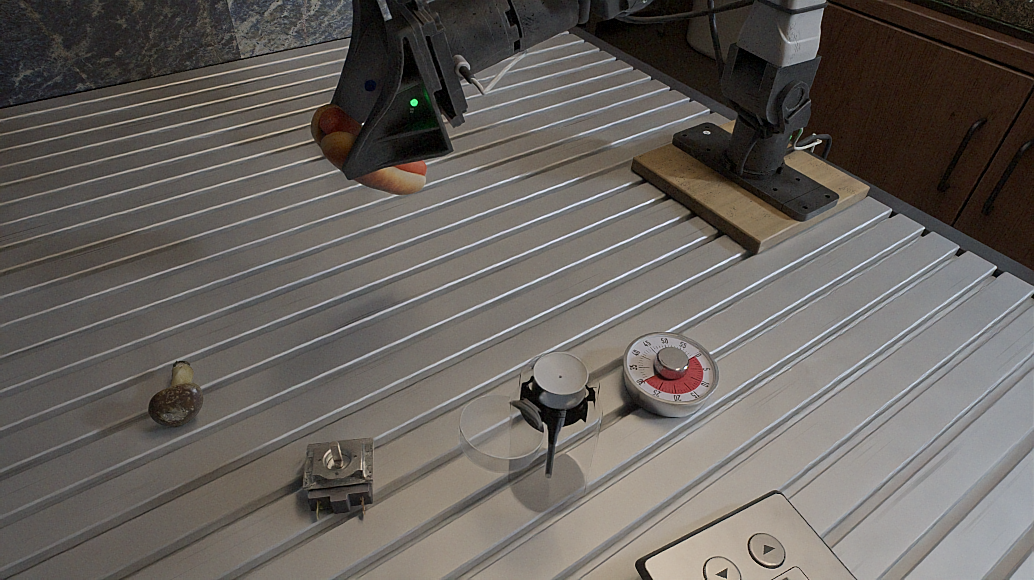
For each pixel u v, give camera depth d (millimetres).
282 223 697
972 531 468
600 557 455
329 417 521
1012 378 595
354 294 628
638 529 472
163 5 893
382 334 585
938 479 499
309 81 950
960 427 551
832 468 502
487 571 432
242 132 832
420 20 422
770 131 710
